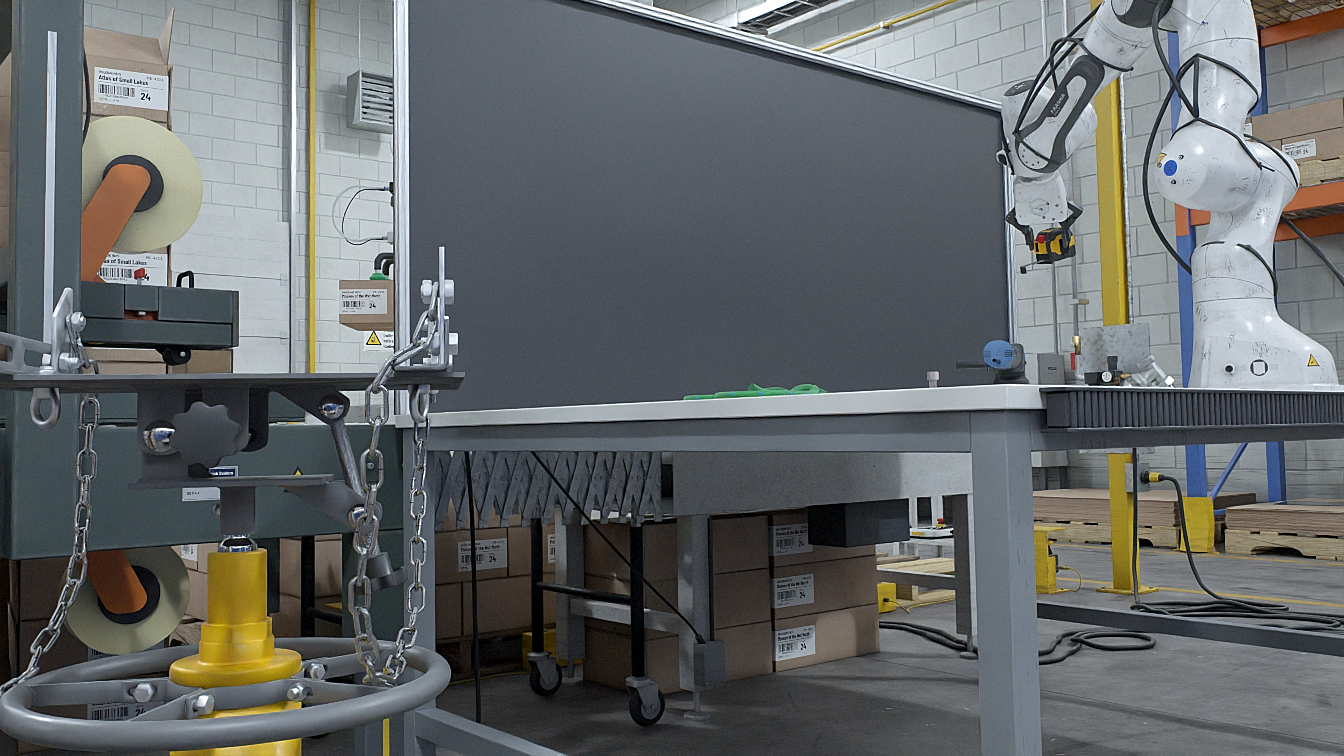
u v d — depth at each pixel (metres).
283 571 3.226
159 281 2.846
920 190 3.099
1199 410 1.279
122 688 0.922
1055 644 3.687
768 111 2.757
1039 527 5.012
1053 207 2.366
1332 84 6.938
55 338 1.008
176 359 2.268
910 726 2.750
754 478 2.990
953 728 2.725
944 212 3.159
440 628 3.328
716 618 3.253
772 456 3.035
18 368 0.926
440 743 1.973
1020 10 8.627
